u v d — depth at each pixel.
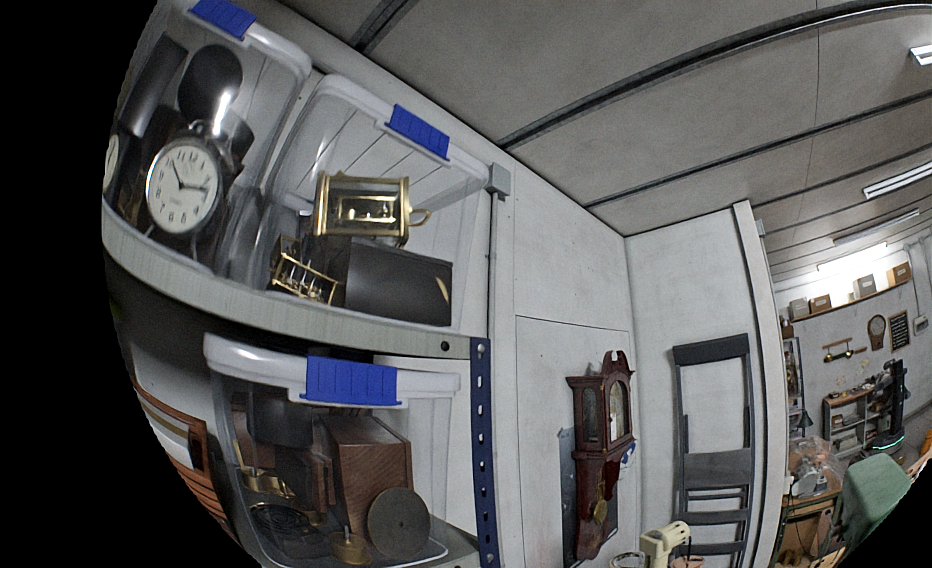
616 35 0.808
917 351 2.168
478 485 0.314
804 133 1.162
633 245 2.091
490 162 1.178
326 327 0.248
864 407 2.300
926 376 1.853
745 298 1.567
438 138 0.423
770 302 1.444
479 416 0.358
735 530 1.030
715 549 0.979
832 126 1.080
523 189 1.312
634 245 2.087
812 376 3.247
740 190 1.612
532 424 0.967
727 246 1.724
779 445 1.122
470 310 0.911
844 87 0.858
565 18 0.759
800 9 0.628
